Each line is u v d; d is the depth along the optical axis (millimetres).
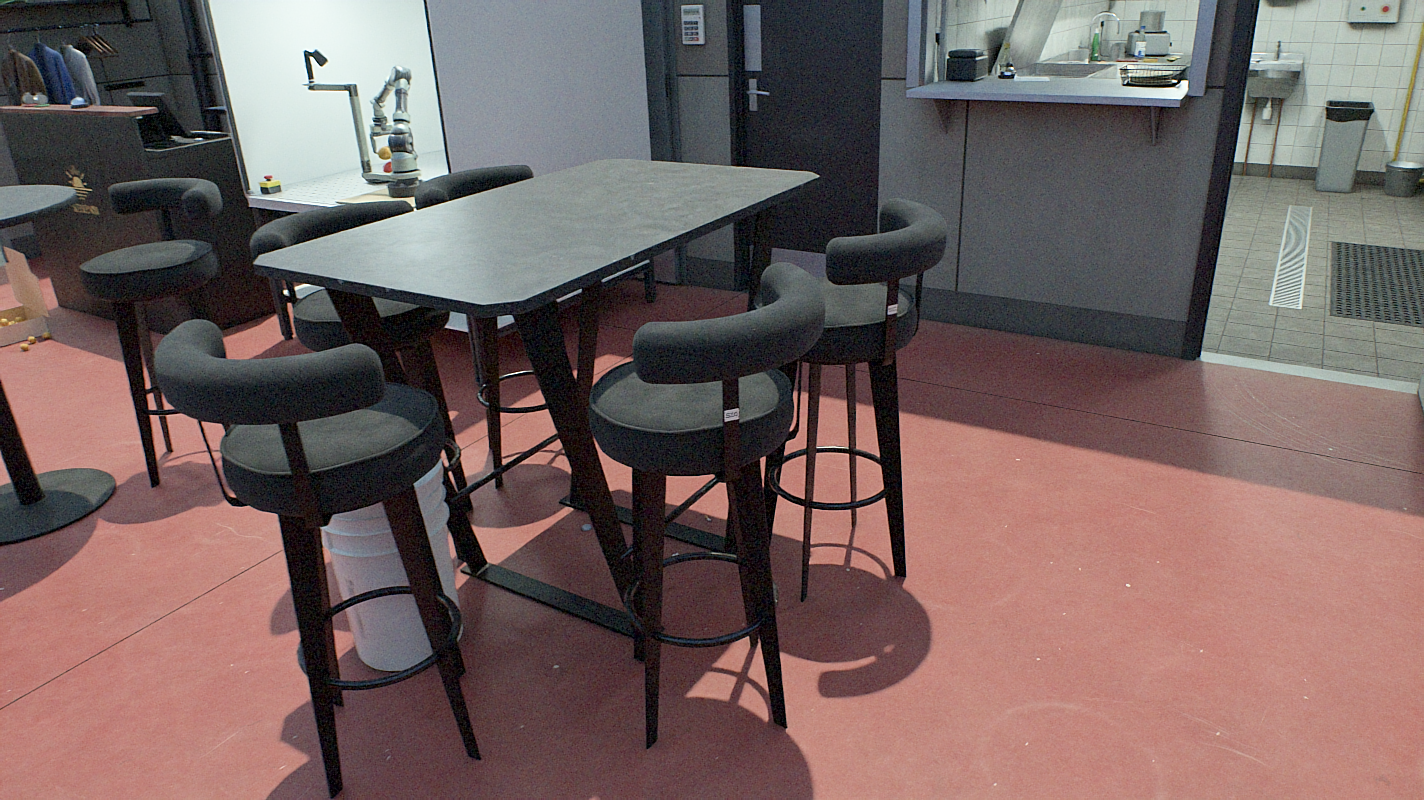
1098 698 2120
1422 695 2067
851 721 2093
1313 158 6994
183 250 3097
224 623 2512
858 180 4501
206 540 2909
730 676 2247
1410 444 3151
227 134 4688
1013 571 2589
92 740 2115
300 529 1769
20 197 2890
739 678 2239
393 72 4002
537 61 3836
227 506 3103
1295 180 7067
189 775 2010
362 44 4709
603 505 2153
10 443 3023
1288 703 2071
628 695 2201
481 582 2647
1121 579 2531
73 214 4844
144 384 3164
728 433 1698
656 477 1855
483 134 3660
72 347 4663
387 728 2128
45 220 5048
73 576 2746
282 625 2496
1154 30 7006
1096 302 4042
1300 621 2329
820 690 2189
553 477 3200
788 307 1658
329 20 4524
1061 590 2499
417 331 2455
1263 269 5028
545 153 3980
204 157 4545
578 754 2035
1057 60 6119
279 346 4534
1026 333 4256
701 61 4622
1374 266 5000
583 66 4081
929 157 4197
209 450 1689
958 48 4503
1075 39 6555
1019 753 1982
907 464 3181
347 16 4604
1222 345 4047
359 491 1664
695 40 4564
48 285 5780
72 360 4485
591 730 2100
